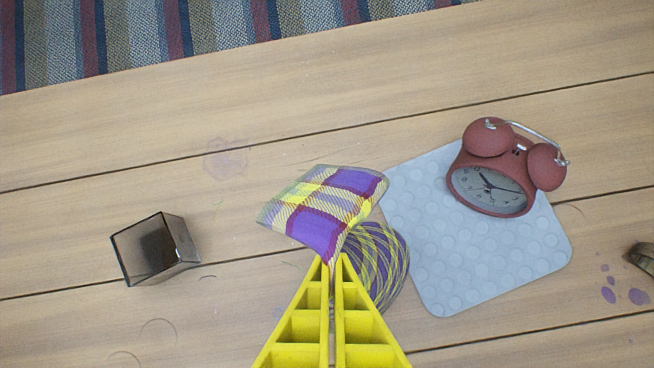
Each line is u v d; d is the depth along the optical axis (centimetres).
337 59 69.0
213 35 152.9
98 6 158.4
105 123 70.0
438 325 60.9
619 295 59.9
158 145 68.6
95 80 71.4
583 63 66.1
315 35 70.0
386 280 30.4
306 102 68.1
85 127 70.1
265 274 63.9
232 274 64.2
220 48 151.8
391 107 67.0
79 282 65.7
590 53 66.3
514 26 67.9
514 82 66.3
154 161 68.2
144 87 70.6
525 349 59.5
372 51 68.8
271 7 153.2
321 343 11.9
